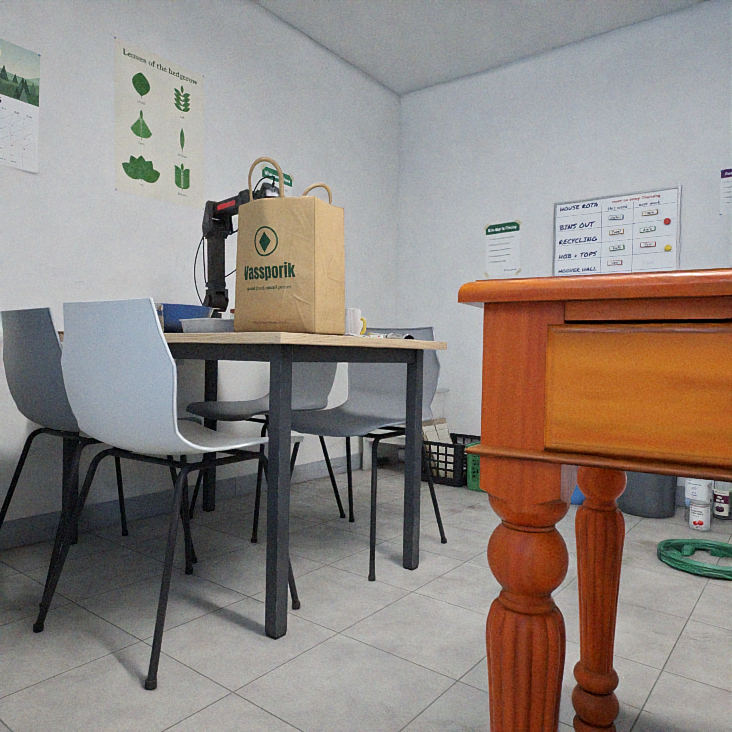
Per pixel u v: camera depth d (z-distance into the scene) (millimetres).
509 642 592
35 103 2064
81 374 1381
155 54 2429
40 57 2075
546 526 600
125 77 2326
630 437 527
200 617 1528
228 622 1503
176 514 1292
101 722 1089
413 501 1885
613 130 3017
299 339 1374
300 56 3097
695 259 2787
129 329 1266
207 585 1738
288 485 1434
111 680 1228
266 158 1414
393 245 3808
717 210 2733
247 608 1587
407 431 1900
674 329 510
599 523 1003
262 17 2883
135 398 1284
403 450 3786
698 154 2781
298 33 3081
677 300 518
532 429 580
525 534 596
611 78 3024
